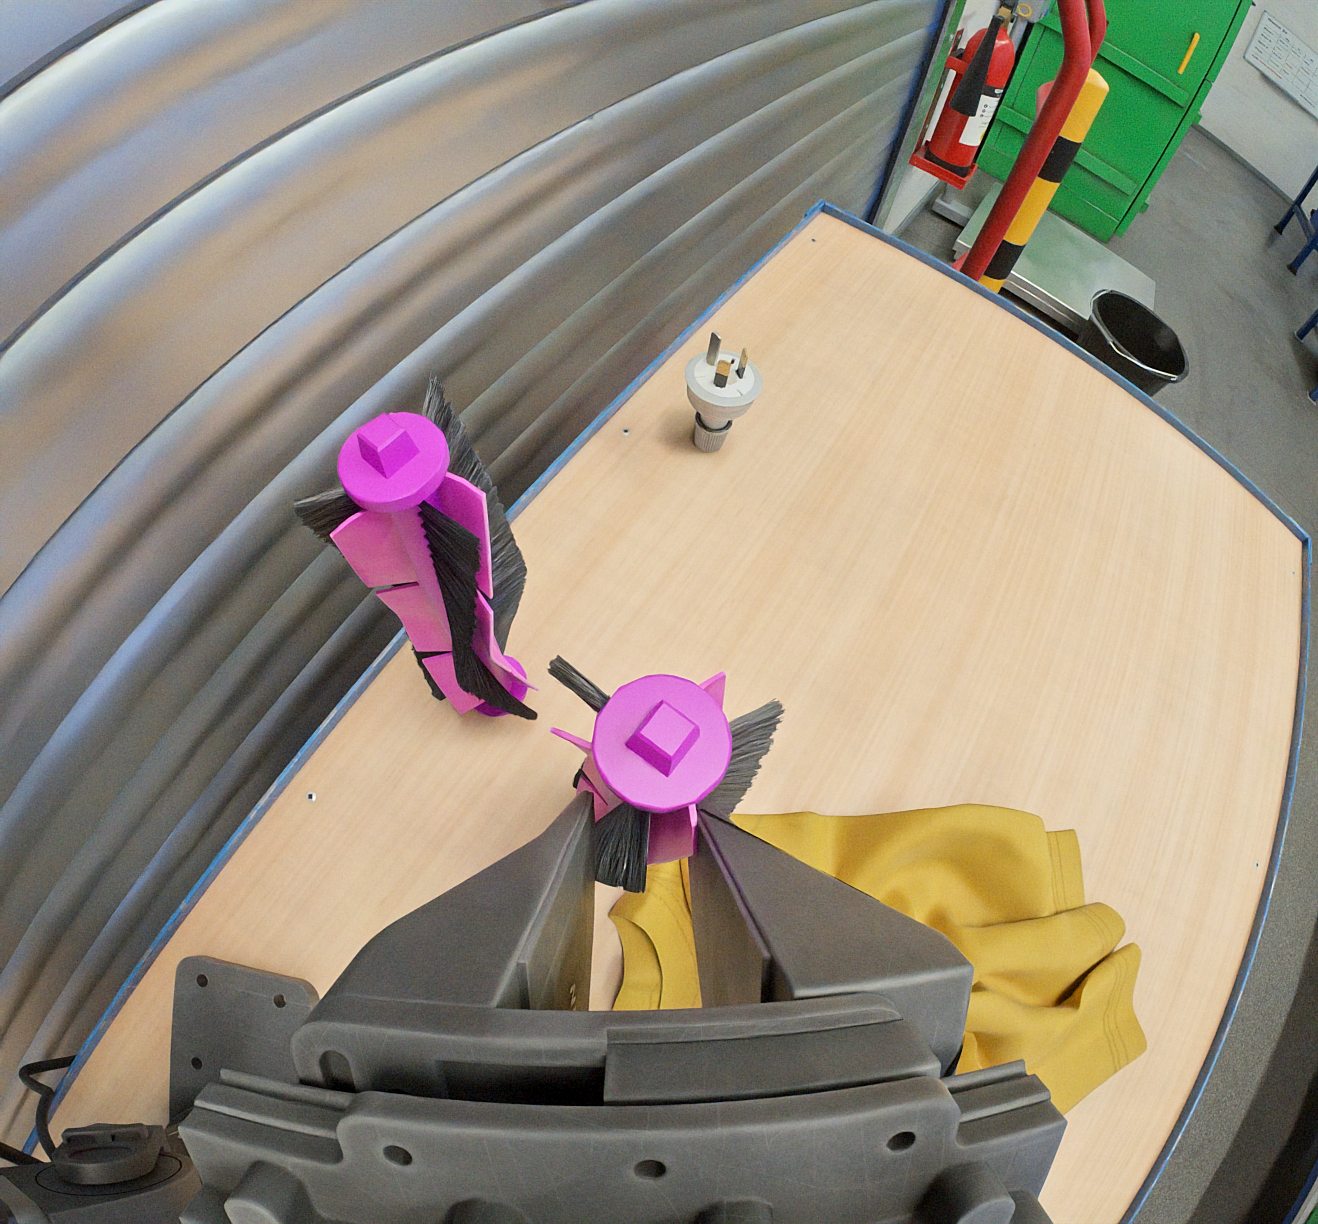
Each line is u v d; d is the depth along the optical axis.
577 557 0.330
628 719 0.113
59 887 0.288
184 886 0.413
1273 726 0.310
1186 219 2.258
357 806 0.275
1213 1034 0.234
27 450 0.176
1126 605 0.338
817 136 0.637
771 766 0.293
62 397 0.178
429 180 0.270
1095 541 0.355
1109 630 0.331
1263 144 2.814
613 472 0.352
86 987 0.340
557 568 0.327
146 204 0.164
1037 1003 0.239
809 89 0.543
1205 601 0.344
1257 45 2.140
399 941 0.069
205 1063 0.212
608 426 0.364
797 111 0.552
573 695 0.302
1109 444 0.390
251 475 0.290
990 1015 0.214
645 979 0.247
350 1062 0.051
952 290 0.442
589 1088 0.053
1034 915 0.250
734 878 0.087
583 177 0.369
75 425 0.189
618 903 0.262
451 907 0.078
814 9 0.436
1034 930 0.239
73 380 0.179
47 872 0.271
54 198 0.132
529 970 0.067
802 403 0.380
